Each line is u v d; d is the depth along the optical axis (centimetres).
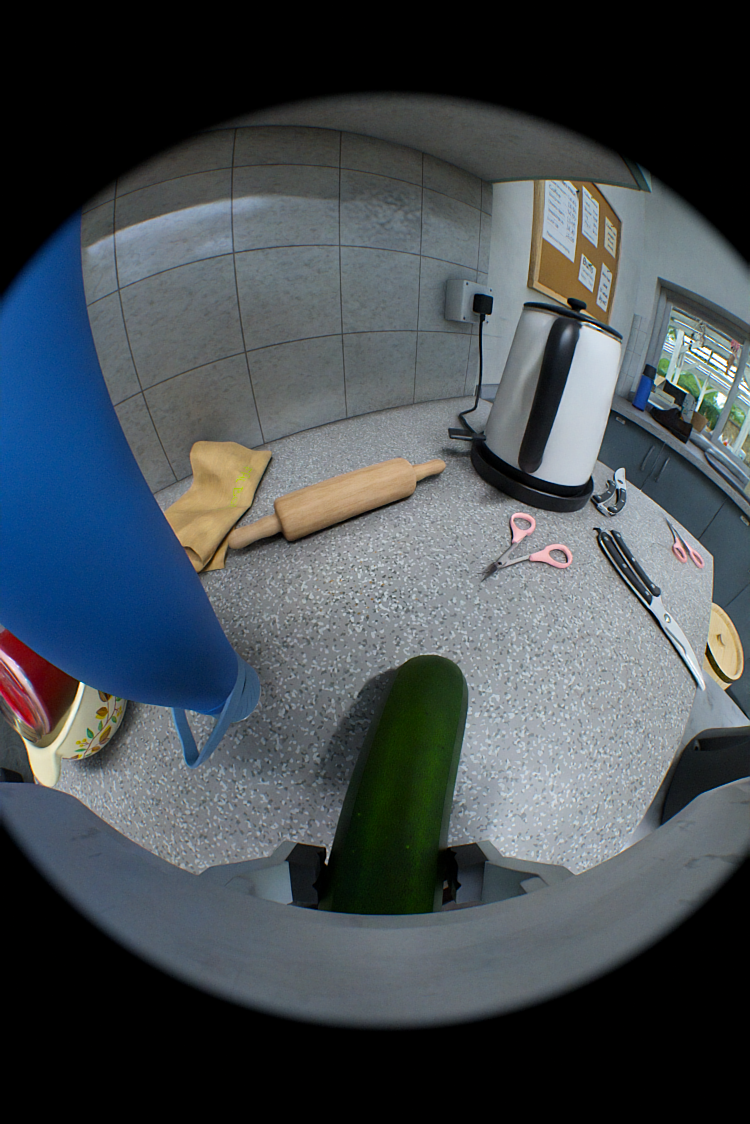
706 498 67.7
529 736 14.5
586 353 17.3
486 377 57.0
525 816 11.0
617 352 16.6
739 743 8.6
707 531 71.7
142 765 11.3
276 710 15.8
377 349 38.7
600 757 12.6
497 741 14.5
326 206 16.3
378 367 41.3
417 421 44.4
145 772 11.0
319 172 10.9
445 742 9.7
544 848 9.2
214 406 30.7
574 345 14.0
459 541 25.7
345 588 22.2
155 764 11.7
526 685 16.9
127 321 14.9
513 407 25.7
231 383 30.0
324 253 22.6
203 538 22.2
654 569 23.7
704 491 67.7
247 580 22.5
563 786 11.8
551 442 24.7
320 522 24.3
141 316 15.8
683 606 20.0
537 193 18.1
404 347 40.8
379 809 7.0
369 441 38.9
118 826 7.2
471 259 31.4
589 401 20.4
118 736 12.1
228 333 24.8
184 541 21.4
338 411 43.3
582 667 17.3
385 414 46.4
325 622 20.2
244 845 9.5
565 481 27.1
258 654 18.3
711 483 63.0
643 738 12.6
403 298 33.5
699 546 26.8
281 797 12.1
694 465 68.2
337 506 24.4
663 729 12.5
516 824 10.7
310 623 20.1
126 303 13.1
